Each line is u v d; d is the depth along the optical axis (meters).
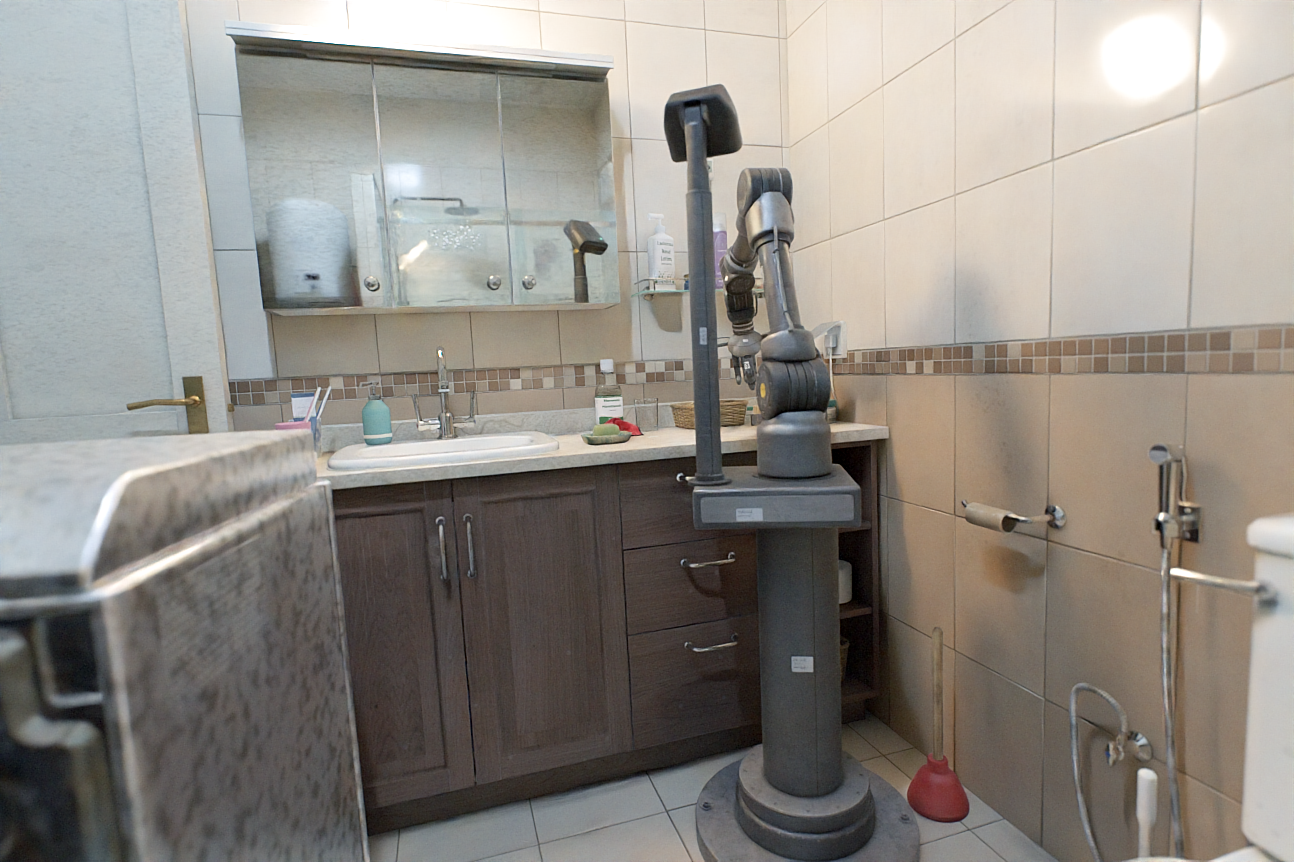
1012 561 1.419
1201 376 1.036
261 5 1.683
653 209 2.036
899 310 1.703
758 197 1.438
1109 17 1.129
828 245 1.986
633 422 2.058
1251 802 0.825
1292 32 0.894
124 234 1.531
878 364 1.802
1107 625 1.221
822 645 1.352
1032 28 1.272
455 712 1.516
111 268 1.531
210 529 0.779
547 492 1.535
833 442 1.724
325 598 1.095
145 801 0.607
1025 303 1.336
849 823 1.346
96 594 0.576
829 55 1.905
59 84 1.474
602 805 1.611
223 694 0.756
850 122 1.837
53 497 0.610
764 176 1.437
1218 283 1.003
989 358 1.437
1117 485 1.182
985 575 1.495
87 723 0.603
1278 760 0.793
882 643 1.885
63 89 1.477
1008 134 1.343
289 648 0.942
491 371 1.934
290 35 1.528
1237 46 0.956
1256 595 0.787
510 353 1.945
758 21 2.084
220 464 0.811
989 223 1.407
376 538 1.432
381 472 1.399
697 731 1.707
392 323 1.841
